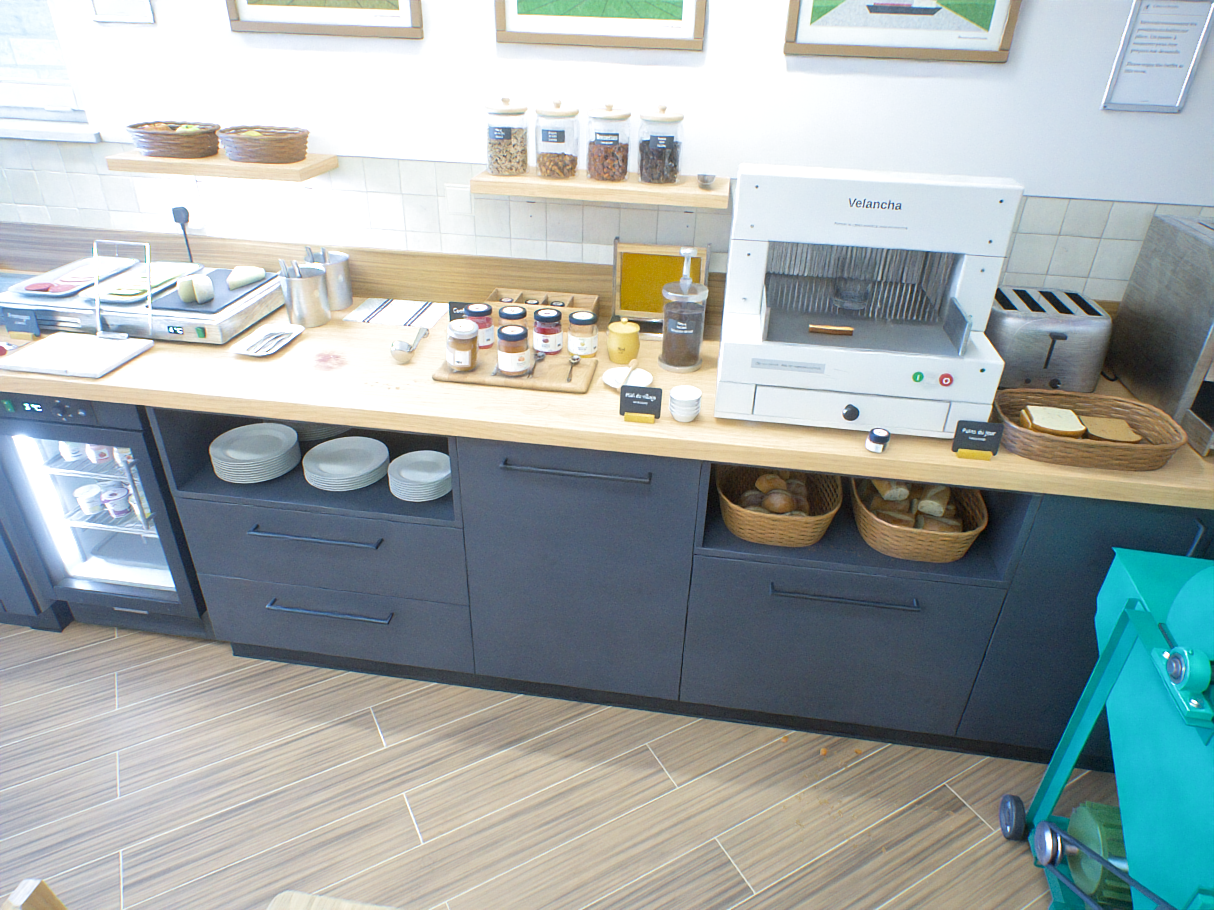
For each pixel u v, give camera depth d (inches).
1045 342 71.76
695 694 80.66
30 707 83.55
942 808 76.23
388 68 80.02
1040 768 80.56
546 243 86.57
